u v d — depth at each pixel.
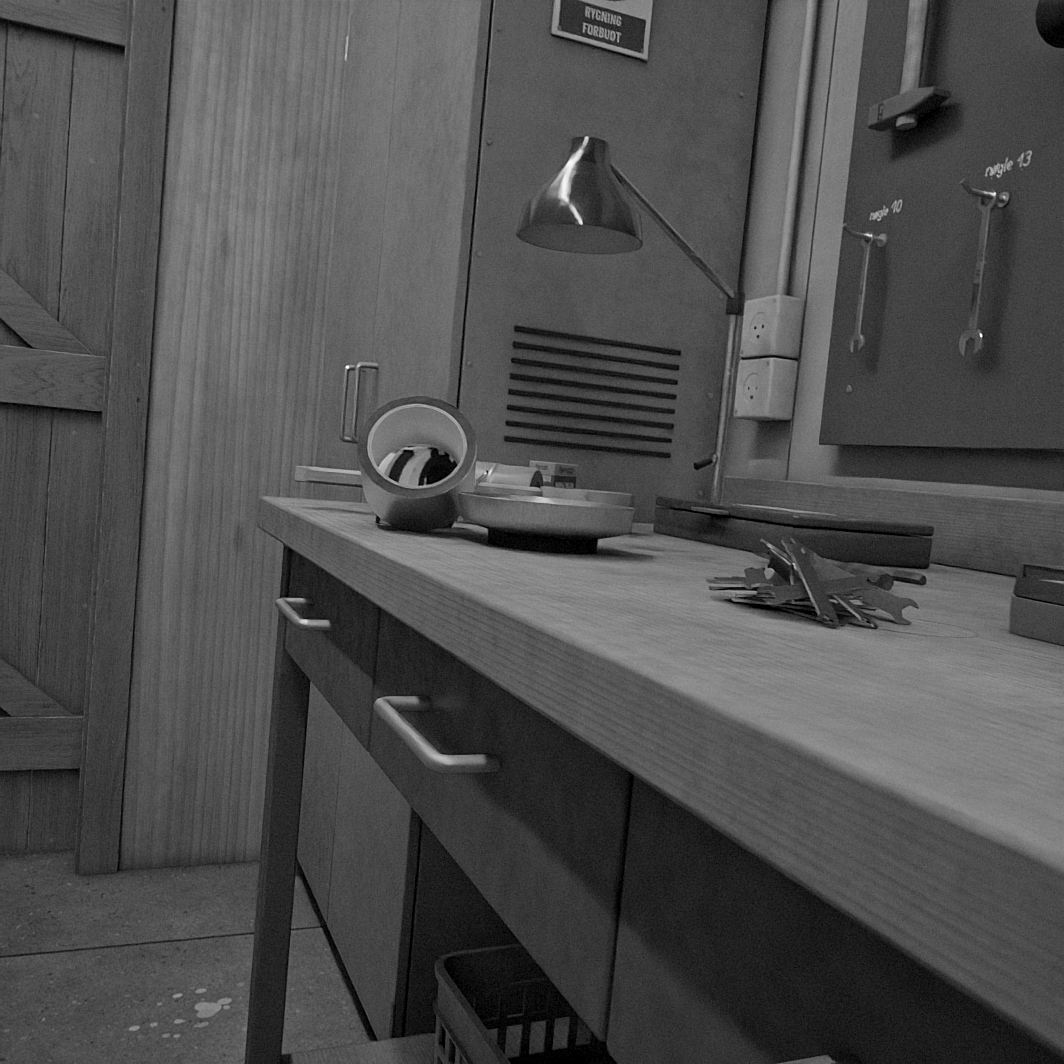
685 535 1.171
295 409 2.274
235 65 2.154
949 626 0.563
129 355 2.119
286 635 1.189
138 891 2.135
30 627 2.222
